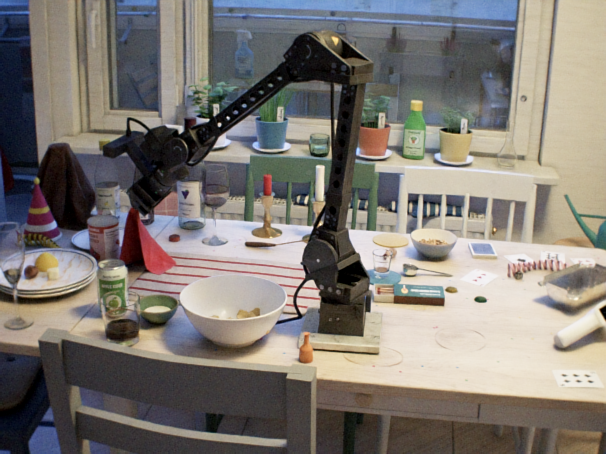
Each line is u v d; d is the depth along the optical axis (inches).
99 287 64.00
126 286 64.69
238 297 65.23
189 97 101.10
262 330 59.55
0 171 163.32
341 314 61.19
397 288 70.15
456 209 100.97
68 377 45.28
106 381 44.37
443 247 77.14
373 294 70.86
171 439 45.14
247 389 42.47
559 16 93.67
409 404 59.85
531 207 89.29
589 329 61.64
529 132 101.05
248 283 65.21
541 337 63.63
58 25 103.67
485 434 100.68
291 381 41.45
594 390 55.89
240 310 64.70
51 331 45.11
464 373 58.12
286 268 75.50
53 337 44.56
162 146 67.45
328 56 55.20
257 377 42.13
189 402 43.23
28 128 196.11
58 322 63.97
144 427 45.56
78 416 46.91
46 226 80.33
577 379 57.23
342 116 57.20
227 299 65.11
